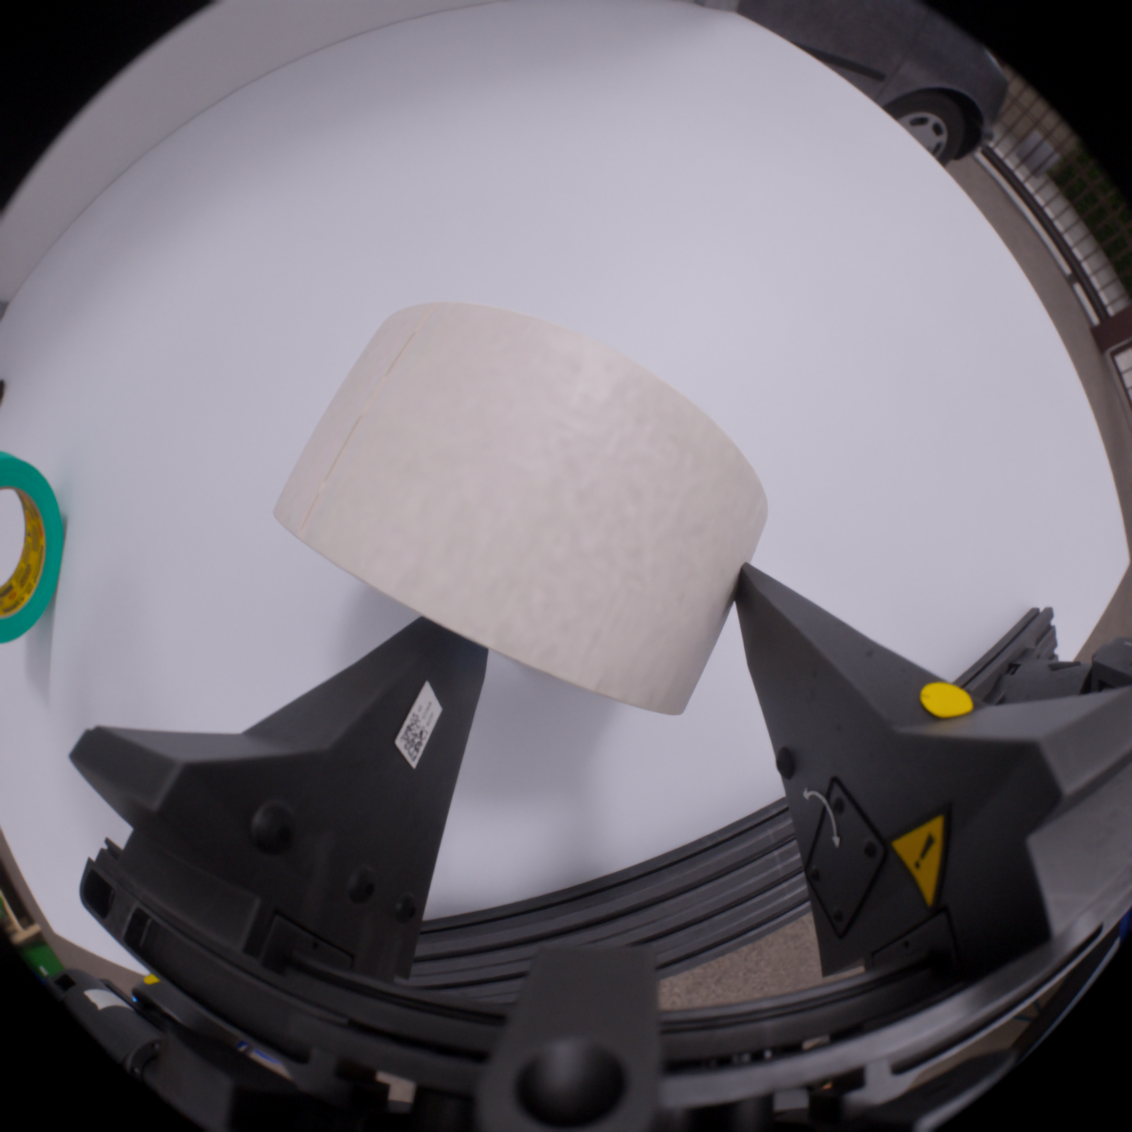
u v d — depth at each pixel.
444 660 0.079
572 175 0.197
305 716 0.055
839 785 0.053
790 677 0.069
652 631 0.074
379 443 0.068
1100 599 0.191
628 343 0.188
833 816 0.054
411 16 0.226
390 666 0.067
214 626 0.171
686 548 0.075
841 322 0.194
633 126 0.204
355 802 0.053
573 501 0.066
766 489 0.184
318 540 0.067
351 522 0.066
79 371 0.179
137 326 0.183
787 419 0.187
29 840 0.139
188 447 0.178
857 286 0.198
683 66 0.219
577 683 0.069
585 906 0.149
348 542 0.065
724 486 0.078
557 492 0.066
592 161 0.199
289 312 0.185
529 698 0.174
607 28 0.227
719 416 0.186
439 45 0.218
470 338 0.068
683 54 0.223
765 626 0.078
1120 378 1.046
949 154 0.725
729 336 0.190
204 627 0.171
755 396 0.188
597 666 0.070
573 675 0.068
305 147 0.199
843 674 0.053
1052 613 0.165
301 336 0.184
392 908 0.057
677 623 0.078
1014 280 0.215
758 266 0.195
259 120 0.205
